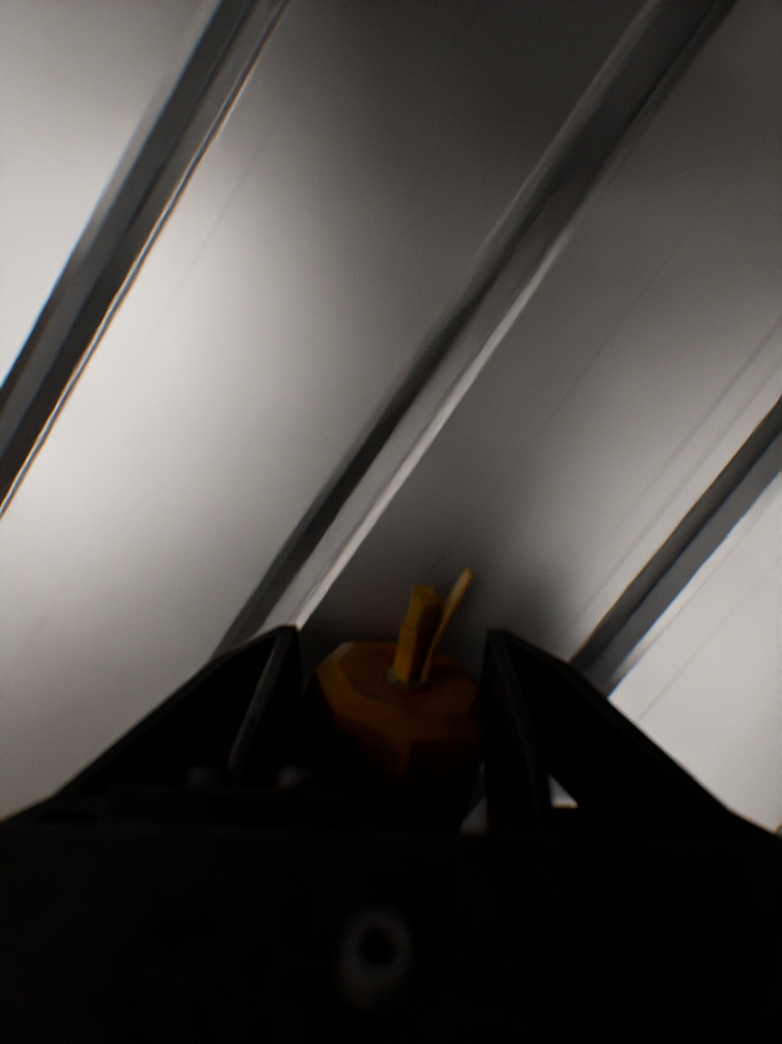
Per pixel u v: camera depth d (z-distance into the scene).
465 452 0.122
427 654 0.111
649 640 0.130
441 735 0.102
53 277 0.116
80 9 0.107
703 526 0.136
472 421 0.120
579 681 0.104
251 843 0.051
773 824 0.138
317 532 0.138
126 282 0.127
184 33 0.107
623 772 0.100
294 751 0.117
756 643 0.129
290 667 0.113
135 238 0.125
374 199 0.112
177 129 0.119
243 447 0.122
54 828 0.052
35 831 0.051
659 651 0.130
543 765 0.081
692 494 0.123
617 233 0.113
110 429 0.122
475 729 0.105
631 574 0.126
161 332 0.118
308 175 0.111
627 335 0.116
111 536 0.126
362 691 0.106
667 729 0.133
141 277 0.116
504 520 0.124
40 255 0.115
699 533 0.135
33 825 0.052
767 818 0.138
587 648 0.143
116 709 0.134
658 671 0.131
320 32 0.107
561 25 0.106
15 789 0.139
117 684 0.133
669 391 0.118
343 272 0.115
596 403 0.119
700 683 0.131
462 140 0.110
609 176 0.111
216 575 0.128
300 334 0.117
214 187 0.112
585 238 0.113
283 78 0.108
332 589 0.128
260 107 0.109
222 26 0.112
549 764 0.117
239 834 0.051
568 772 0.112
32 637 0.131
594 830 0.087
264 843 0.051
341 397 0.120
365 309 0.116
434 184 0.111
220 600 0.129
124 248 0.126
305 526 0.126
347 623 0.129
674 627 0.128
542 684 0.111
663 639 0.129
